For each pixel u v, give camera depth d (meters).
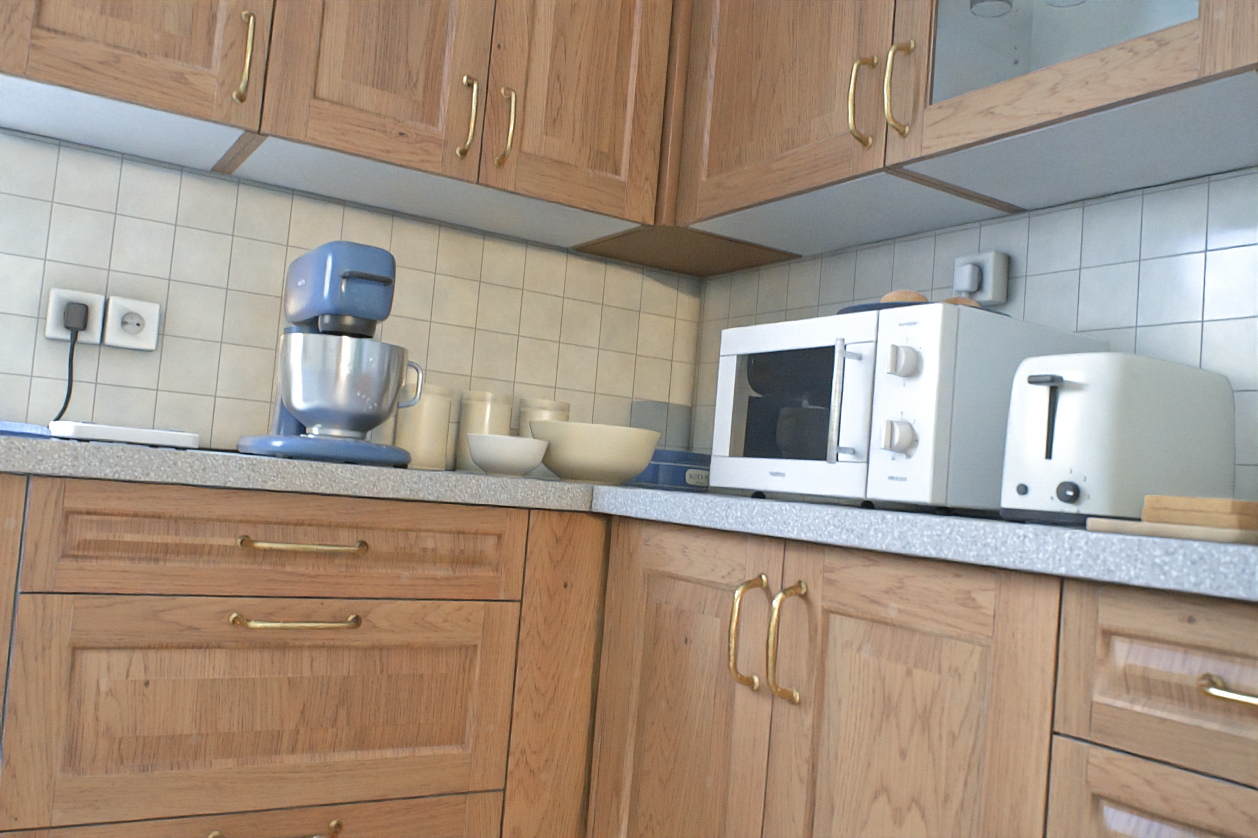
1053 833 0.934
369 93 1.732
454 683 1.543
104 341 1.772
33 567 1.249
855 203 1.759
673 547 1.483
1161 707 0.867
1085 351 1.459
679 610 1.457
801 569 1.253
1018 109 1.356
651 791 1.469
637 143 2.009
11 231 1.730
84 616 1.279
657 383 2.422
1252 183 1.406
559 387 2.285
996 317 1.357
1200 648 0.845
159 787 1.324
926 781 1.063
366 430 1.650
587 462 1.767
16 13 1.454
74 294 1.744
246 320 1.934
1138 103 1.232
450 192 1.910
